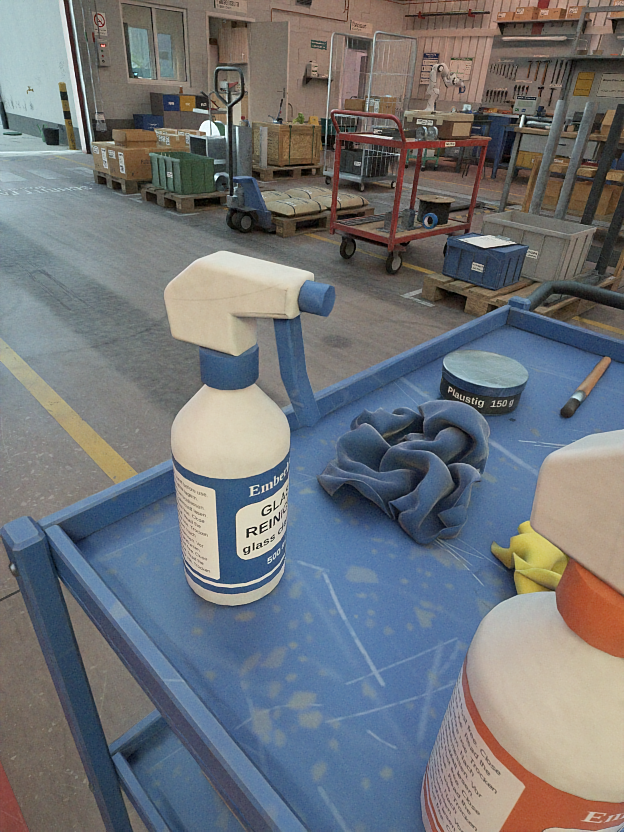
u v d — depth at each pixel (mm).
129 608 347
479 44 10802
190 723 262
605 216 5063
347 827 251
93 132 8227
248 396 294
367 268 3919
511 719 174
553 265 3267
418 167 4315
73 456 1814
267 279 244
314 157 7668
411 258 4223
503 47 10444
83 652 1204
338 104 11552
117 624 306
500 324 807
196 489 300
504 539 421
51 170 6923
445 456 468
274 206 4609
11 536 345
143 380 2293
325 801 260
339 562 391
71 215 4833
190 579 355
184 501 315
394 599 365
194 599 356
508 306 810
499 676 182
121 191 5954
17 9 9026
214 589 342
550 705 169
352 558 395
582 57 4947
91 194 5713
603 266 3549
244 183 4566
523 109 5612
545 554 369
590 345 742
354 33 11068
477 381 566
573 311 3271
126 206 5293
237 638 333
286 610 353
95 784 510
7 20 9460
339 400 570
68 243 4045
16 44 9520
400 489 438
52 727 1063
